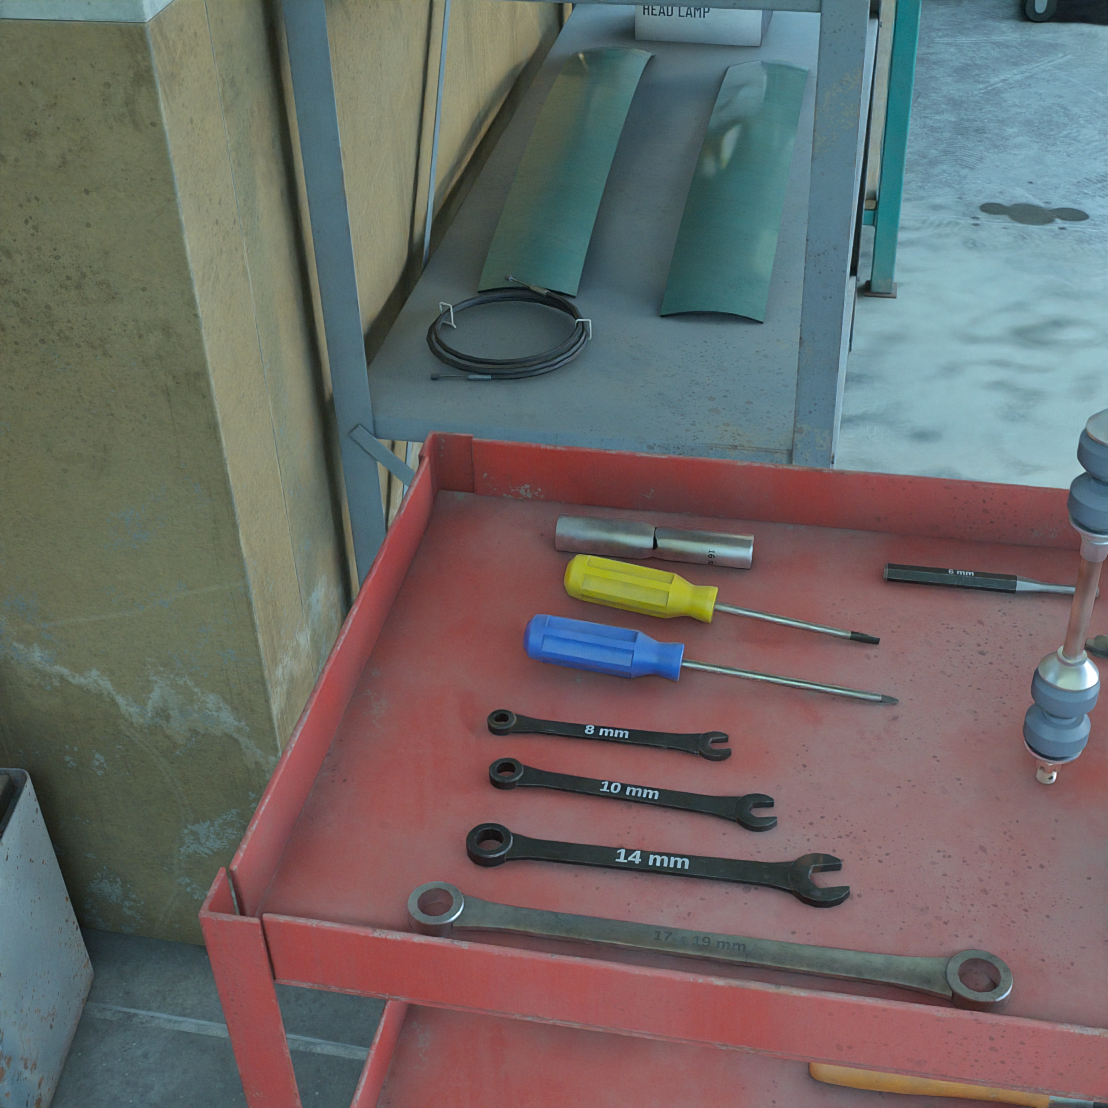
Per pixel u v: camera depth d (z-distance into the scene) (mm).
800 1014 709
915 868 814
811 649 952
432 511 1070
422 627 979
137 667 1472
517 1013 749
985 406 2524
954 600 985
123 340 1251
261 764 1519
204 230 1215
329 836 844
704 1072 1086
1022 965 764
